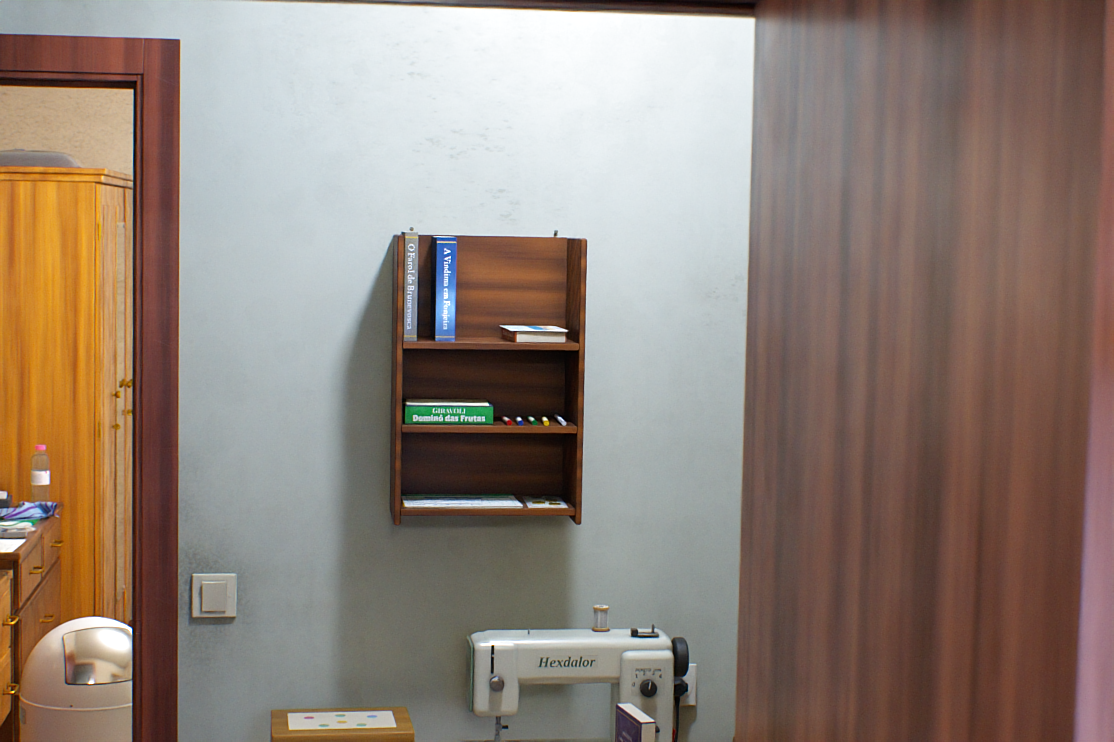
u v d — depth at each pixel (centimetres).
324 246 339.8
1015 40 121.5
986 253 126.4
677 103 346.6
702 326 350.6
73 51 330.5
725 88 347.6
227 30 334.5
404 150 340.4
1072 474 111.8
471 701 323.2
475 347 327.2
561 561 350.4
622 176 346.3
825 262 165.8
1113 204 108.5
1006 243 122.8
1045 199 116.3
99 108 760.8
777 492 181.9
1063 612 112.9
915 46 141.6
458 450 345.5
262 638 344.0
